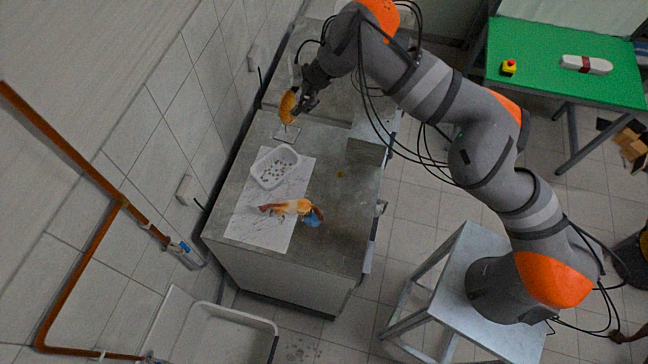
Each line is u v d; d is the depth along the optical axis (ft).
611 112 9.722
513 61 6.658
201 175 4.287
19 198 2.047
